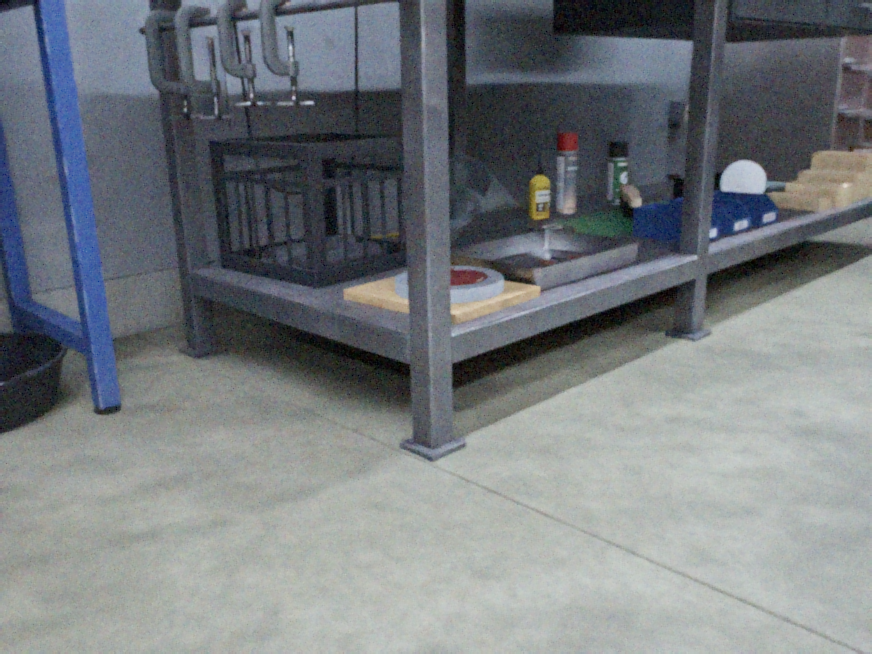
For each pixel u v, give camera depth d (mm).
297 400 1567
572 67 3042
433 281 1238
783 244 2153
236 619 920
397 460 1305
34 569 1025
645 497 1172
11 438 1420
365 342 1377
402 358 1316
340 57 2293
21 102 1735
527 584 973
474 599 947
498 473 1254
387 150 1673
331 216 2009
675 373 1669
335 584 981
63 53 1343
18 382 1421
